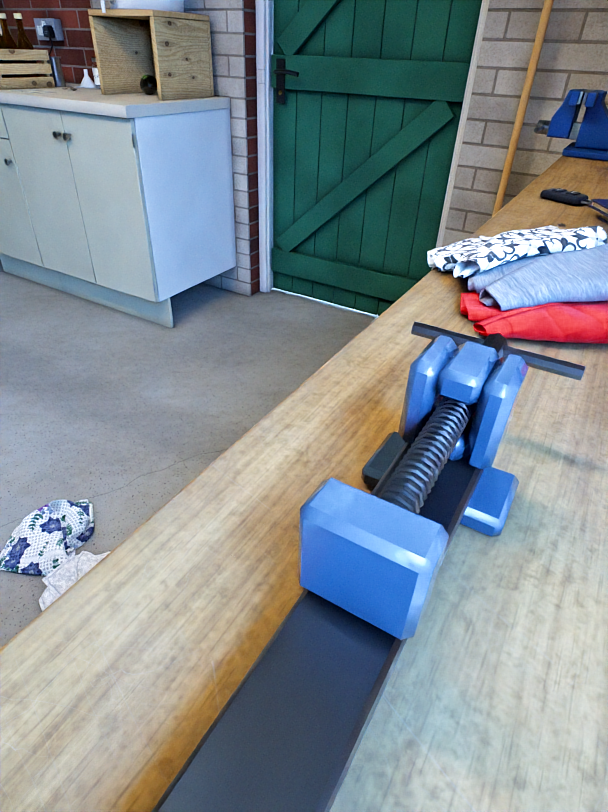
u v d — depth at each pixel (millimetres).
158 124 1915
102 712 166
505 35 1604
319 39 2029
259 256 2631
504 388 199
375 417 306
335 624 162
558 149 1677
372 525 144
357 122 2110
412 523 145
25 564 1248
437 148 2001
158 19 1838
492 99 1704
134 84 2198
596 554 226
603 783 155
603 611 203
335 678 148
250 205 2431
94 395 1885
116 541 1337
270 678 148
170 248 2177
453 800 150
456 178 1880
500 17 1589
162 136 1949
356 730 138
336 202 2301
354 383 336
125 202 2013
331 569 155
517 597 207
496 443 213
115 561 215
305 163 2315
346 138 2165
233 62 2105
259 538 228
